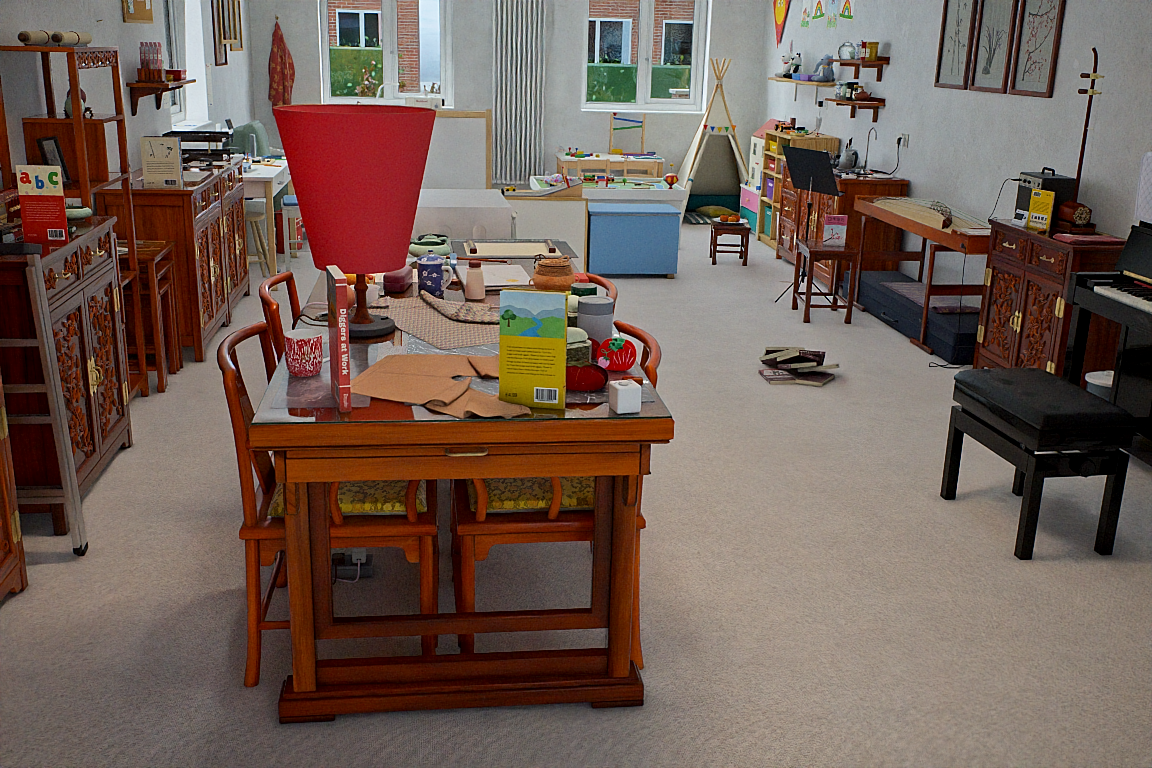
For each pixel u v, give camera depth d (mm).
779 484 4272
